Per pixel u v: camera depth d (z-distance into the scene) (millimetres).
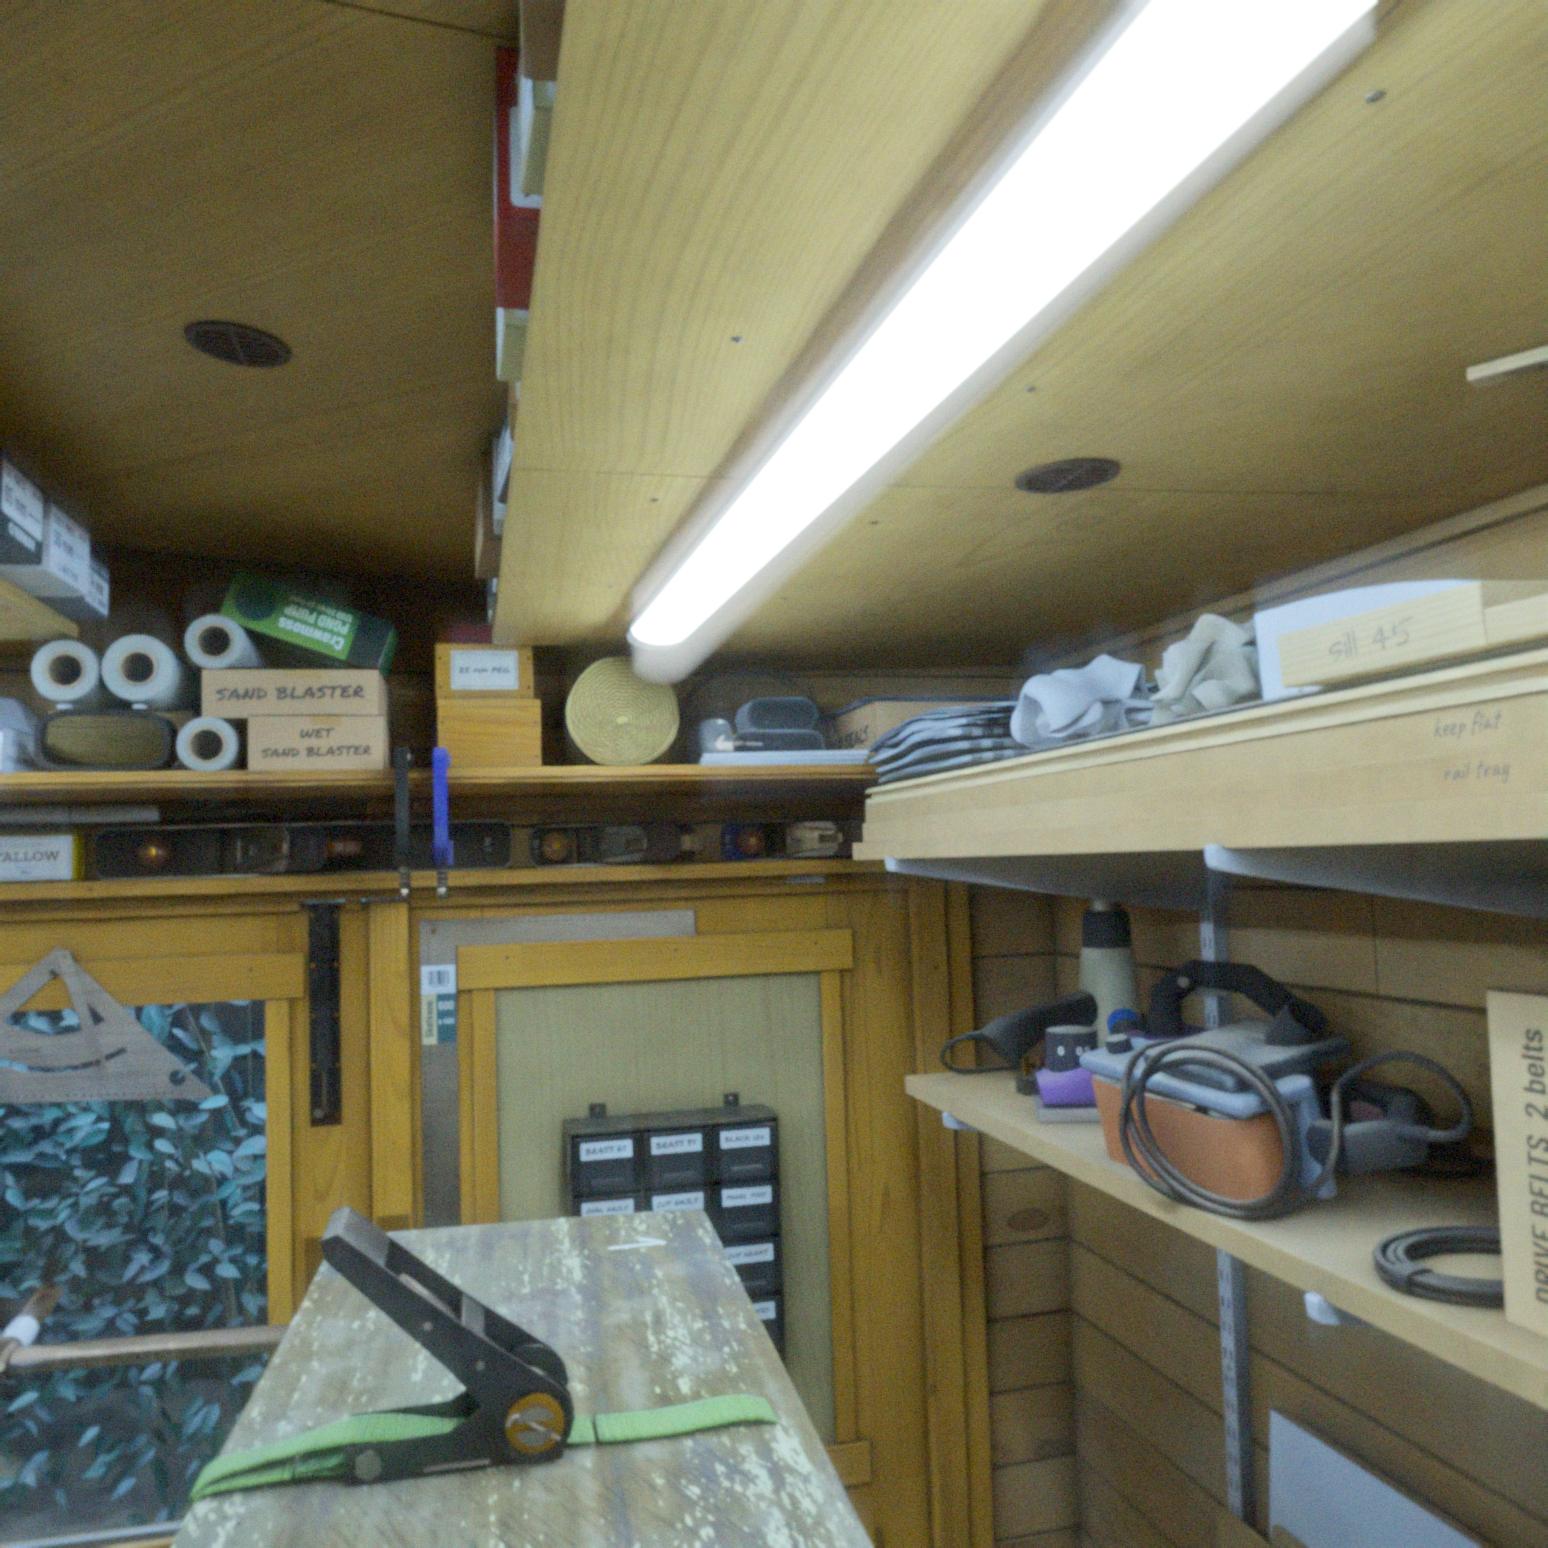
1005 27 418
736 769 1535
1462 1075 1147
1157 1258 1668
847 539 1096
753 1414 538
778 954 1818
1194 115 432
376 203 753
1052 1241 1913
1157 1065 976
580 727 1527
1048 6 408
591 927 1764
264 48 612
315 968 1670
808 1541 441
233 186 743
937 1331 1825
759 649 1660
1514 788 585
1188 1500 1595
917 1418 1825
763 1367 598
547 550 1097
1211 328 676
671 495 946
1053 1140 1180
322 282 862
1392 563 1229
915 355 642
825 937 1838
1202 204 539
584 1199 1642
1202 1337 1564
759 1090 1808
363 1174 1666
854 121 470
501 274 620
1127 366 725
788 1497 473
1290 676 745
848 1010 1851
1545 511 1050
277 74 632
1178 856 1509
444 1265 769
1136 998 1541
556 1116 1734
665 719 1555
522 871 1680
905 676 1934
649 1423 535
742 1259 1687
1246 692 947
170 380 1058
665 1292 711
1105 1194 1805
